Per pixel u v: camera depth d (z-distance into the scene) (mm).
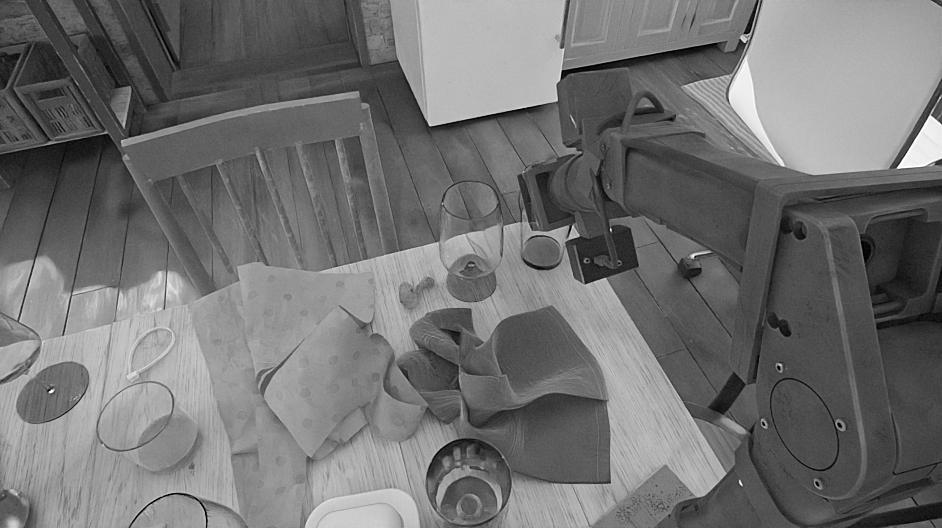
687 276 1719
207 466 593
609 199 460
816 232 198
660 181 342
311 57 2633
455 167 2086
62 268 1760
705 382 1482
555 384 623
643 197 366
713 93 2408
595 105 469
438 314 685
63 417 630
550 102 2295
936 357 207
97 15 2040
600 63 2592
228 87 2470
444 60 1982
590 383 637
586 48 2371
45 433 617
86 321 1622
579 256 550
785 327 228
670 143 360
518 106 2254
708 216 294
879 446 192
